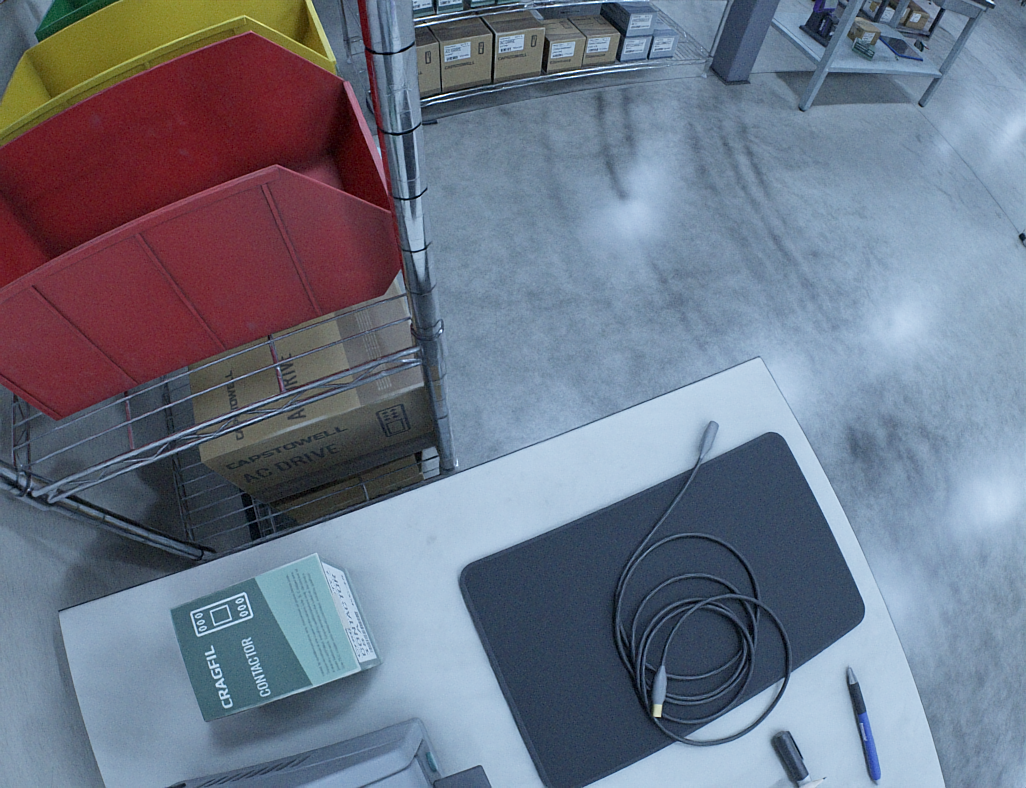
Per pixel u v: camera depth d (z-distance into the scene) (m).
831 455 1.460
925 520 1.386
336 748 0.346
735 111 2.058
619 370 1.537
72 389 0.402
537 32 1.695
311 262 0.410
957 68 2.706
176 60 0.375
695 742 0.388
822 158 1.985
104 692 0.381
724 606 0.431
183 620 0.329
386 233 0.416
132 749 0.364
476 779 0.312
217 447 0.612
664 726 0.393
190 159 0.477
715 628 0.428
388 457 0.824
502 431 1.454
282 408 0.468
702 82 2.129
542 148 1.879
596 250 1.700
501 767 0.385
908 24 2.398
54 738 0.349
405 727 0.352
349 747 0.333
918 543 1.358
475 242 1.693
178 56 0.376
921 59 2.064
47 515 0.493
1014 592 1.285
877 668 0.414
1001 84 2.802
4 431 0.453
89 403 0.430
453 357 1.533
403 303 0.696
